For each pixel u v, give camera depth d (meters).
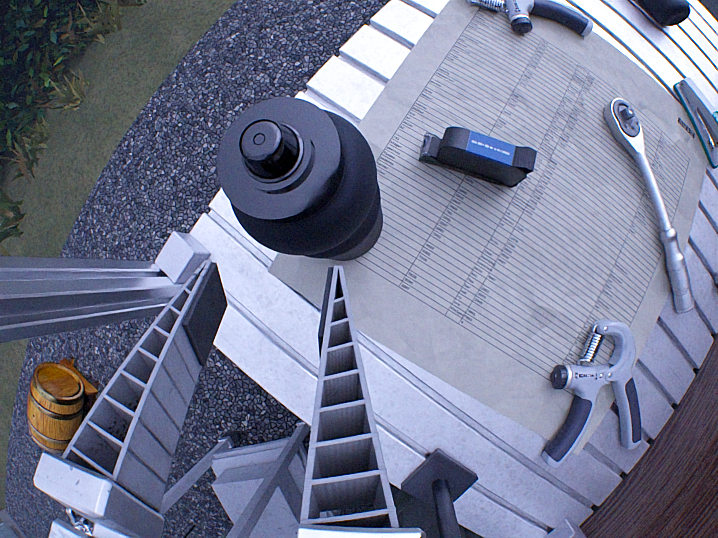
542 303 0.351
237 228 0.376
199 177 1.187
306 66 1.161
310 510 0.070
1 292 0.136
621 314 0.343
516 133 0.354
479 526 0.354
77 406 1.073
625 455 0.339
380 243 0.365
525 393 0.352
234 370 1.173
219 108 1.184
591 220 0.347
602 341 0.327
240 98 1.178
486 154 0.293
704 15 0.320
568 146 0.349
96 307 0.248
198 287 0.123
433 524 0.745
